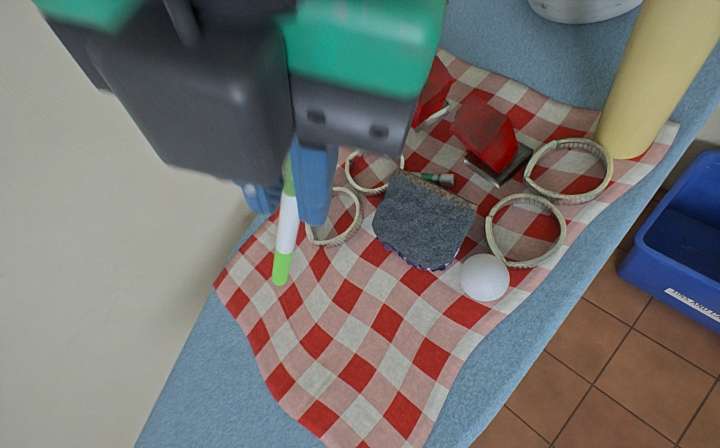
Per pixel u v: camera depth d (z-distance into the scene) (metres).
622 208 0.317
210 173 0.072
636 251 0.865
